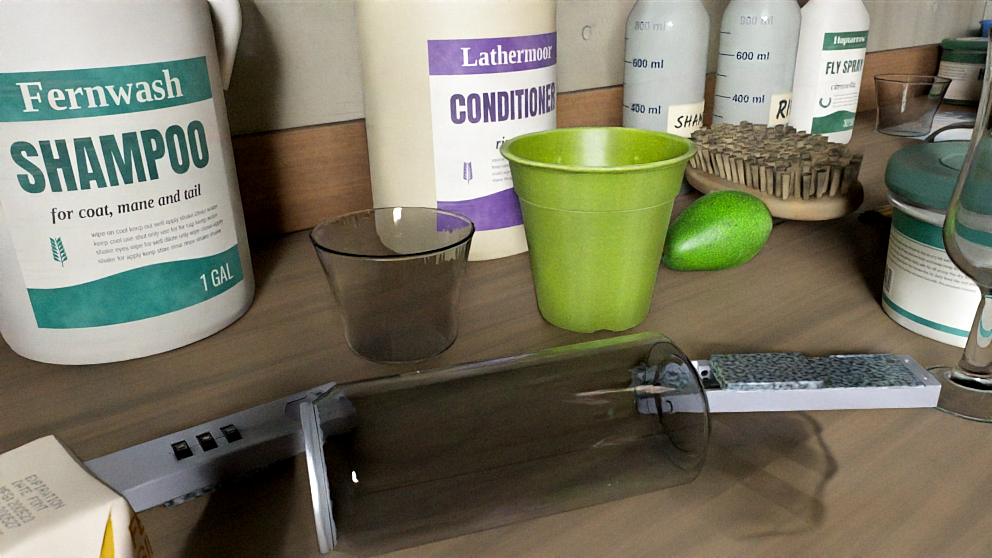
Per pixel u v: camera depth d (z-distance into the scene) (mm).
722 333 453
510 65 526
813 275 537
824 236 618
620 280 435
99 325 418
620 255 426
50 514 148
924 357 418
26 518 147
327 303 510
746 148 627
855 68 900
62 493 155
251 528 298
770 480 319
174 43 402
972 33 1371
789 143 614
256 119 630
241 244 481
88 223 397
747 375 368
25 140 375
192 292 441
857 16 874
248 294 492
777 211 577
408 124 540
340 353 440
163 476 305
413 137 542
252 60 614
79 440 360
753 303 494
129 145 394
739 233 517
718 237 516
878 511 299
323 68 652
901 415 364
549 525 296
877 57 1155
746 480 320
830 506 303
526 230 454
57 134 377
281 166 633
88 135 382
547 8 540
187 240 431
